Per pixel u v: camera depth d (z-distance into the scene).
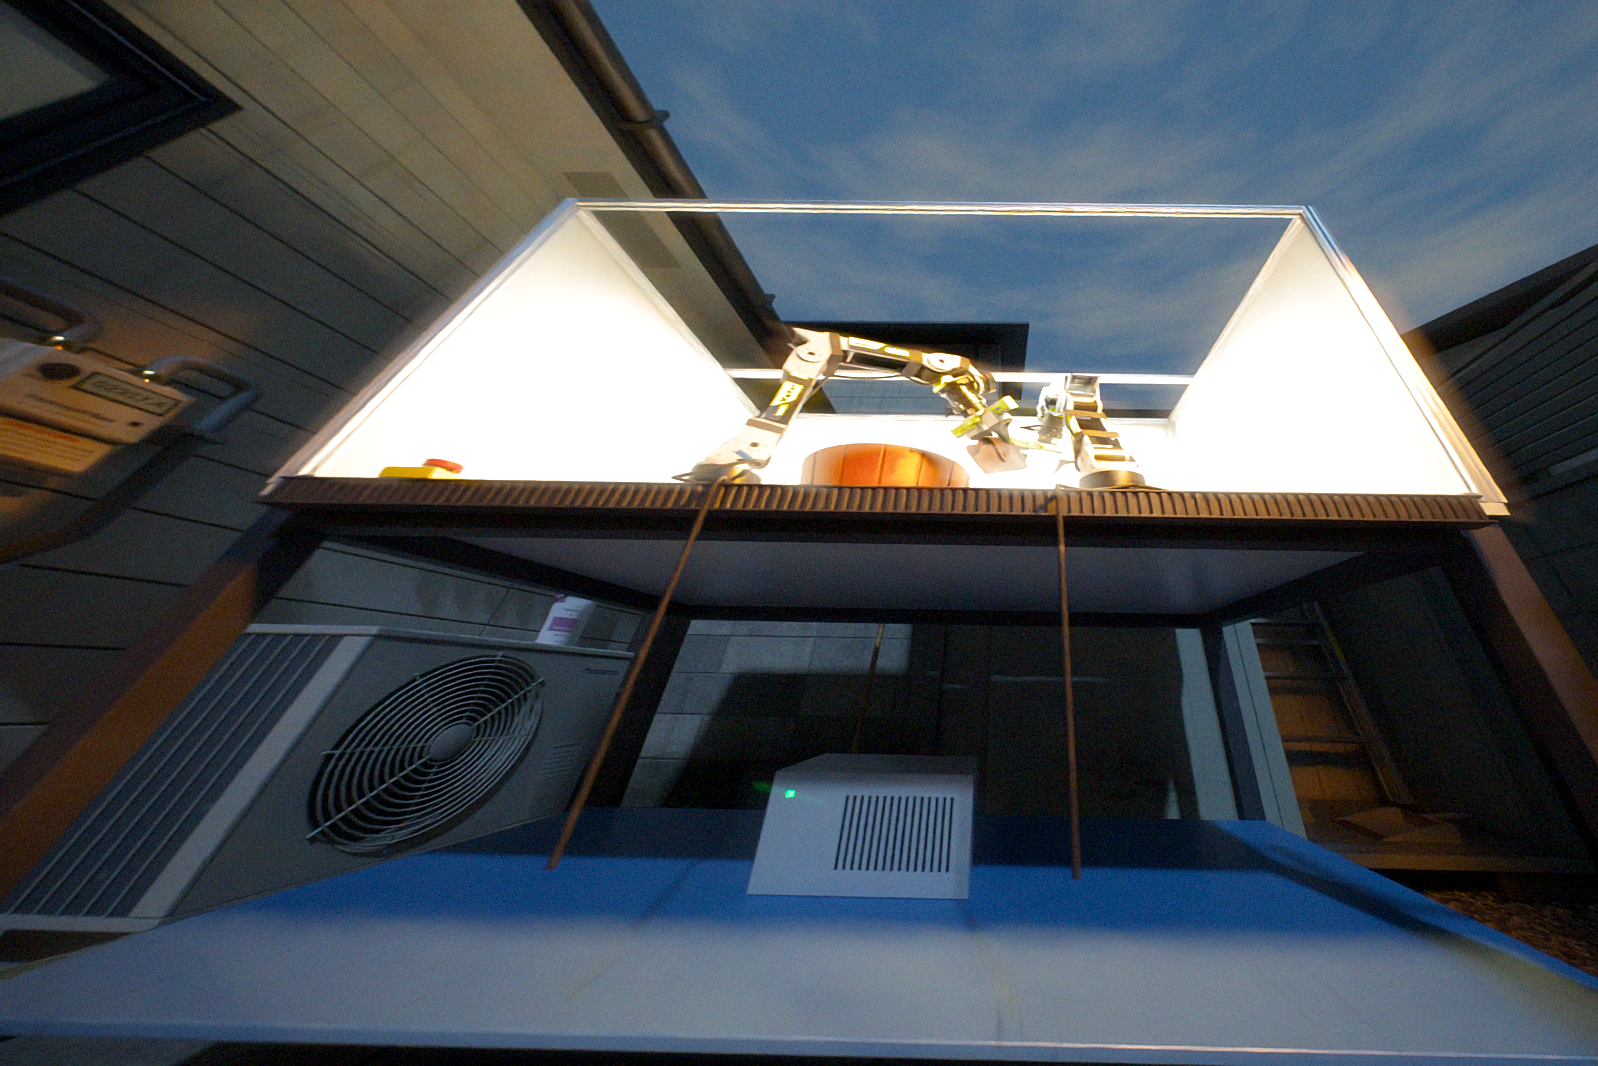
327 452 0.658
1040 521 0.586
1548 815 1.303
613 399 1.162
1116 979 0.475
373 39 1.304
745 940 0.534
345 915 0.574
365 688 0.972
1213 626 1.318
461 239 1.521
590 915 0.585
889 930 0.563
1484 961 0.520
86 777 0.470
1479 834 1.452
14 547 0.820
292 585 1.176
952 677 1.542
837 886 0.656
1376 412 0.822
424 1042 0.385
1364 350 0.854
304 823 0.891
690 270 2.159
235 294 1.081
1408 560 0.679
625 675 2.107
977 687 1.525
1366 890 0.707
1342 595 2.144
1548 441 1.462
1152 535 0.593
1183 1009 0.431
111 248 0.931
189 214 1.019
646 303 1.260
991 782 1.358
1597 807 0.459
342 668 0.944
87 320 0.845
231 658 0.960
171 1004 0.412
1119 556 0.809
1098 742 1.414
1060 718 1.451
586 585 1.032
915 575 0.970
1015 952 0.520
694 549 0.816
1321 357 0.970
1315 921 0.606
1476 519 0.564
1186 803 1.327
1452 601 1.622
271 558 0.585
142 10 0.961
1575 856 1.244
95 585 0.922
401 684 1.030
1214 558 0.810
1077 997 0.445
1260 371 1.201
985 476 1.684
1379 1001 0.448
